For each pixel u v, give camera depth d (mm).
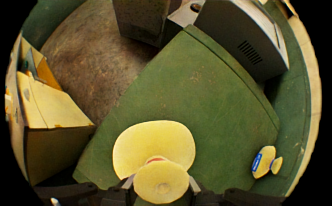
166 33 543
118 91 1067
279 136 233
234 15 259
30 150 176
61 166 549
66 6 892
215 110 220
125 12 769
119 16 835
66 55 1040
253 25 234
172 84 216
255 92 243
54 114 446
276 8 395
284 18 285
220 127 216
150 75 214
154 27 879
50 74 876
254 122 230
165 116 206
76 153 786
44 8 427
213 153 206
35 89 364
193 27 245
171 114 208
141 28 952
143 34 1049
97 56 1090
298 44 180
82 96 1011
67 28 1090
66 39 1066
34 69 513
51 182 335
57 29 1064
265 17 308
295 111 190
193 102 216
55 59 1008
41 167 262
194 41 238
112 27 1163
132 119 199
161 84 214
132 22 887
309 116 97
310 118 89
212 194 53
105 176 174
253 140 223
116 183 174
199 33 244
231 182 200
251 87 243
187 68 225
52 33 1041
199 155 203
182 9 466
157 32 930
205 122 213
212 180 197
